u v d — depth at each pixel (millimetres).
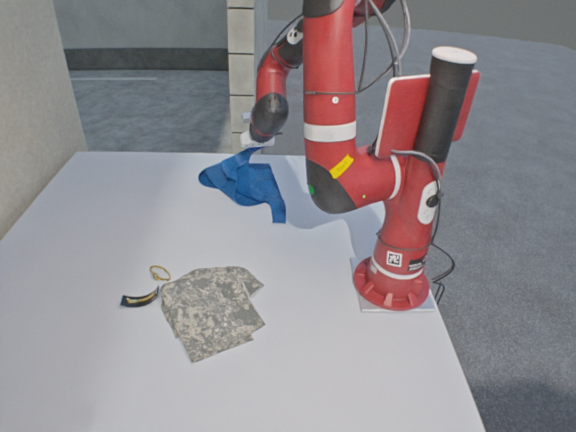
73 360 828
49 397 753
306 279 1071
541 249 2630
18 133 1276
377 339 919
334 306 997
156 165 1540
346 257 1151
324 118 733
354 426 746
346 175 785
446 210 2969
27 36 1283
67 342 865
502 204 3079
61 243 1140
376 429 742
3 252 1092
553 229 2832
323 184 796
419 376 840
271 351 881
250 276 1064
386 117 729
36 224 1206
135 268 1073
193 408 761
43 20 1373
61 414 727
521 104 5212
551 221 2917
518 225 2853
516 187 3316
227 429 731
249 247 1168
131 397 770
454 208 2997
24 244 1126
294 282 1060
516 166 3645
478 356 1912
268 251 1157
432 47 7842
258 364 852
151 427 723
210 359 856
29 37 1296
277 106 1014
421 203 846
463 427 745
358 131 4088
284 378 827
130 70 5544
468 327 2063
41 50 1380
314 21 676
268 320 952
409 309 977
